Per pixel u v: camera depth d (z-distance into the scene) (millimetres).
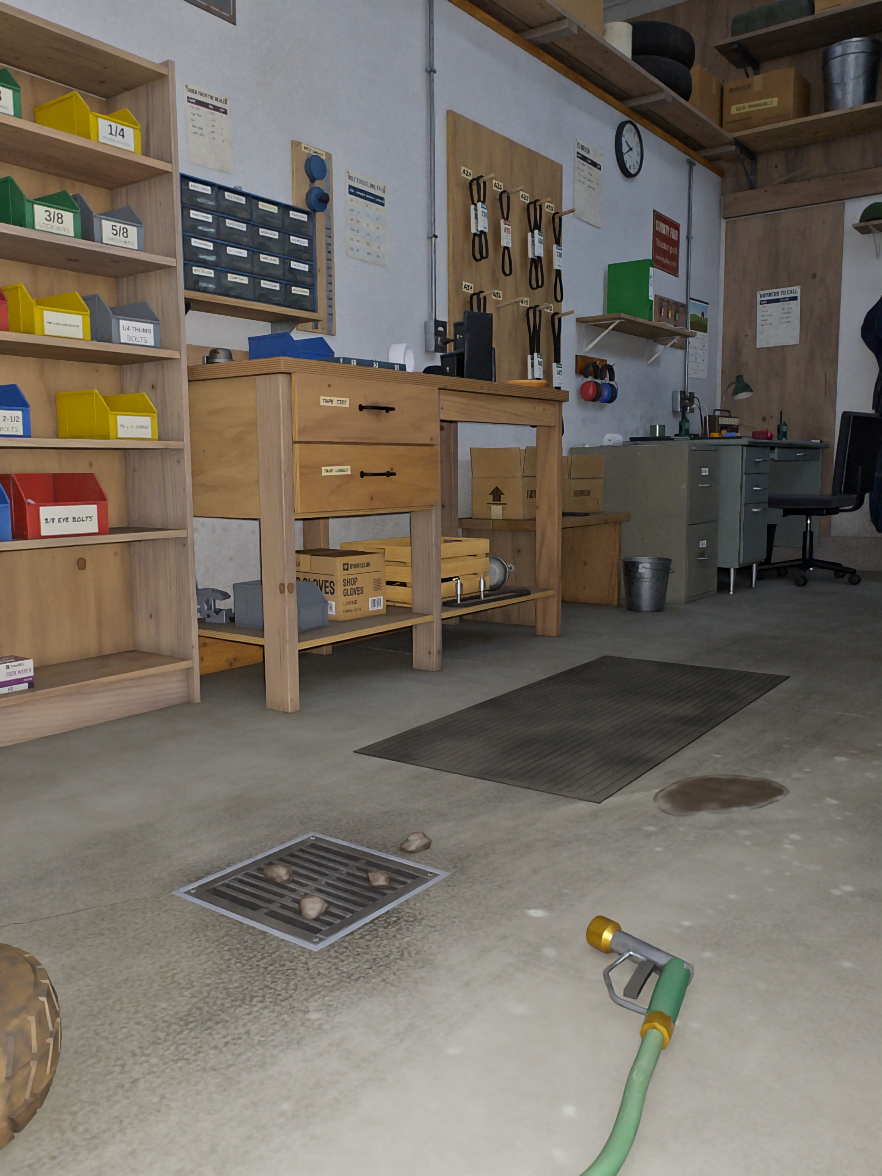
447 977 1189
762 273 5878
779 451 5011
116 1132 915
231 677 2913
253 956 1244
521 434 4313
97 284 2562
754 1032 1069
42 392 2458
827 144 5581
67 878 1486
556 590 3541
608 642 3446
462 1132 912
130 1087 982
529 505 3814
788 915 1346
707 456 4487
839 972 1194
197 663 2590
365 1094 968
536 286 4195
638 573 4130
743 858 1543
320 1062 1021
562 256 4493
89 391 2378
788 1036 1061
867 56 5134
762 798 1817
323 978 1189
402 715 2450
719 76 5907
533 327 4220
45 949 1266
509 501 3799
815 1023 1085
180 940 1288
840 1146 889
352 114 3305
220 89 2851
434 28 3627
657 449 4383
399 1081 988
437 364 3785
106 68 2347
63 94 2448
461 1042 1054
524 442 4338
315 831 1671
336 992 1157
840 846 1588
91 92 2495
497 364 4084
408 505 2776
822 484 5799
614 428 5036
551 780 1921
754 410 5995
